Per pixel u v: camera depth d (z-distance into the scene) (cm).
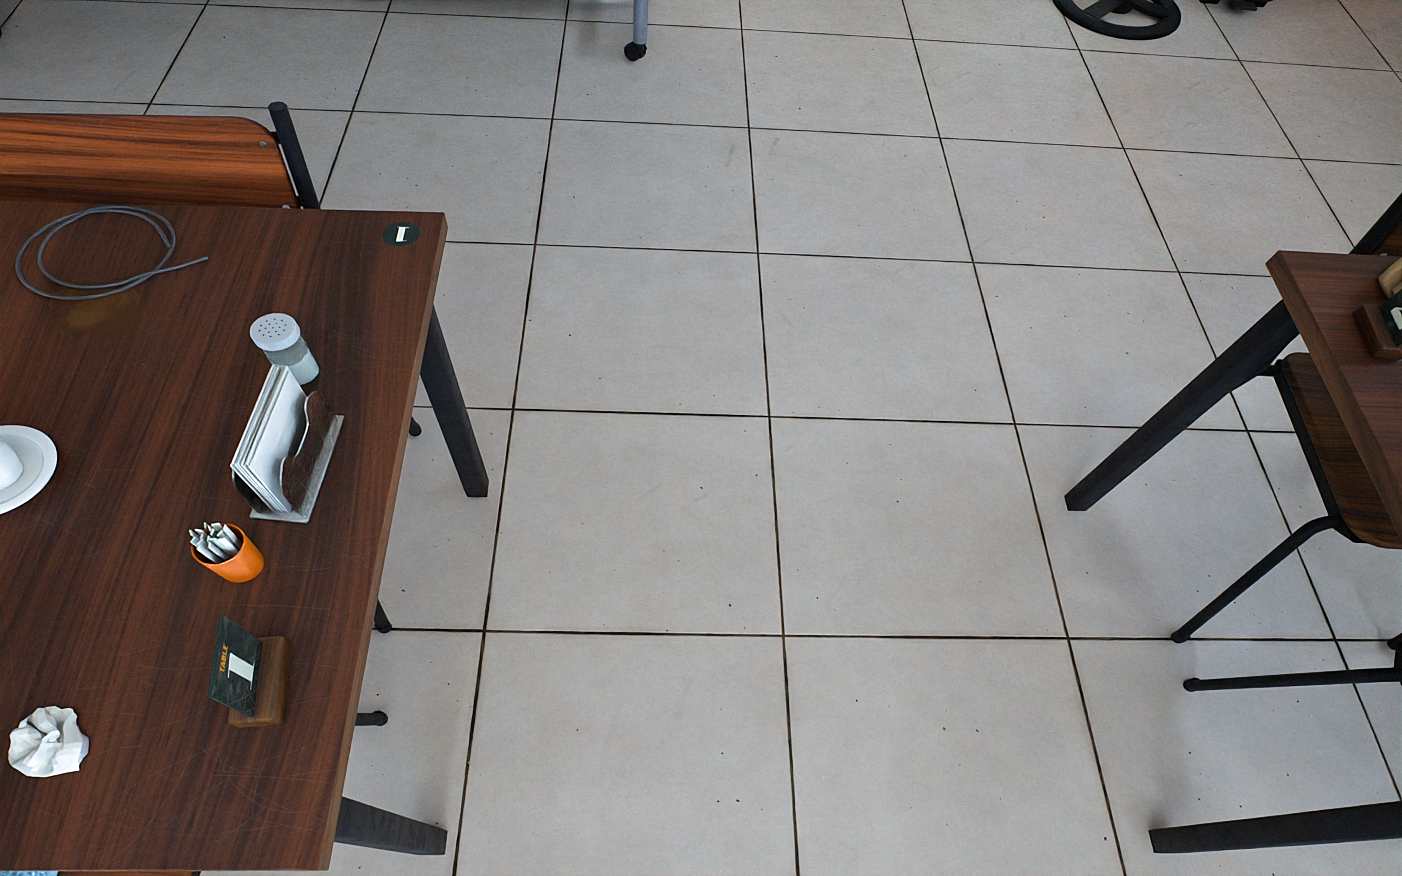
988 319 200.3
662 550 163.1
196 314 95.4
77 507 81.7
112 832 66.6
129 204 112.2
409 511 164.5
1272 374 141.8
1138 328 201.7
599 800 138.0
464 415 141.6
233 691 66.7
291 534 81.5
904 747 145.4
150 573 78.5
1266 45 274.4
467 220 208.2
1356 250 121.4
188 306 95.9
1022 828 139.2
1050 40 267.5
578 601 156.5
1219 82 260.8
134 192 110.7
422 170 217.1
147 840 66.5
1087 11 274.1
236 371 91.5
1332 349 102.6
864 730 146.6
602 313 194.3
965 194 224.2
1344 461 129.1
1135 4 276.0
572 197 214.7
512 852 133.1
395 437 88.1
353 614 77.6
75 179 108.8
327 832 68.2
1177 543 170.3
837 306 199.7
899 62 255.5
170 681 73.3
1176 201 228.1
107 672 73.4
